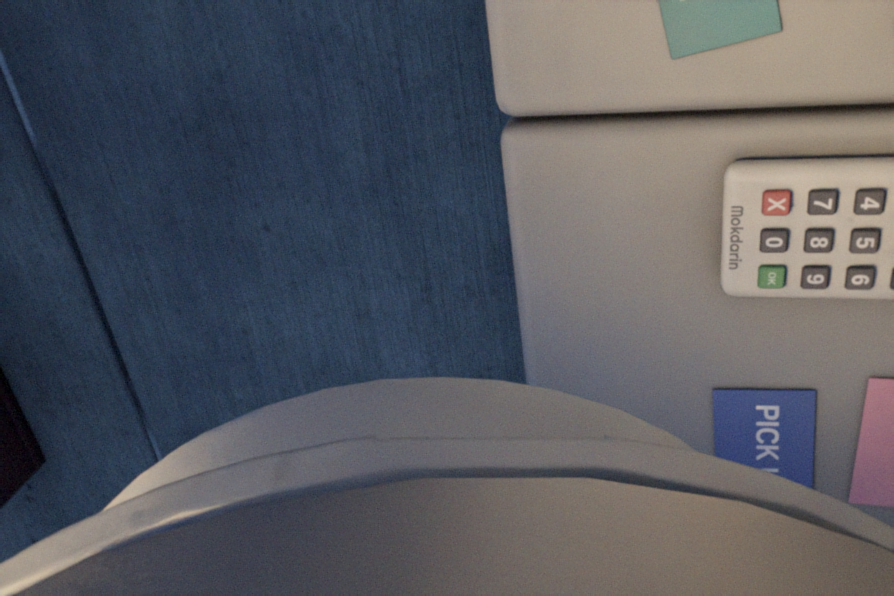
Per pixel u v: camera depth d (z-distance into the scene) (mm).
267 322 1582
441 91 1263
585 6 433
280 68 1306
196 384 1714
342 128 1334
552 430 72
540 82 460
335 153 1361
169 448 1837
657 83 445
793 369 514
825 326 494
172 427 1799
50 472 1986
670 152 462
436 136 1302
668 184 472
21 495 2062
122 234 1556
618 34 437
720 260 488
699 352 524
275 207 1443
